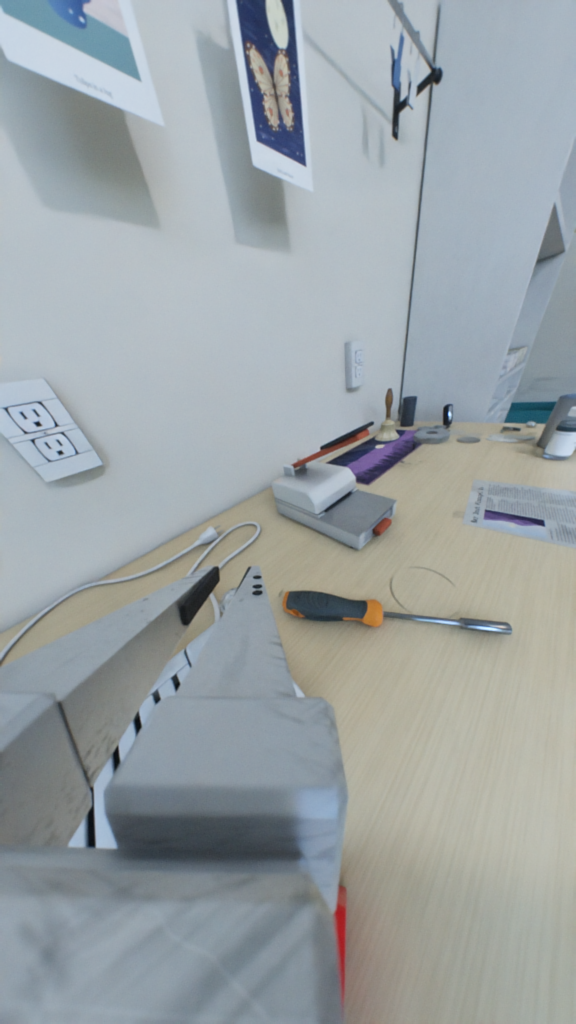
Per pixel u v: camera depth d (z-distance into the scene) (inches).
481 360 26.77
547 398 58.11
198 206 12.10
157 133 10.18
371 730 6.46
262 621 2.15
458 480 17.51
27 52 6.22
